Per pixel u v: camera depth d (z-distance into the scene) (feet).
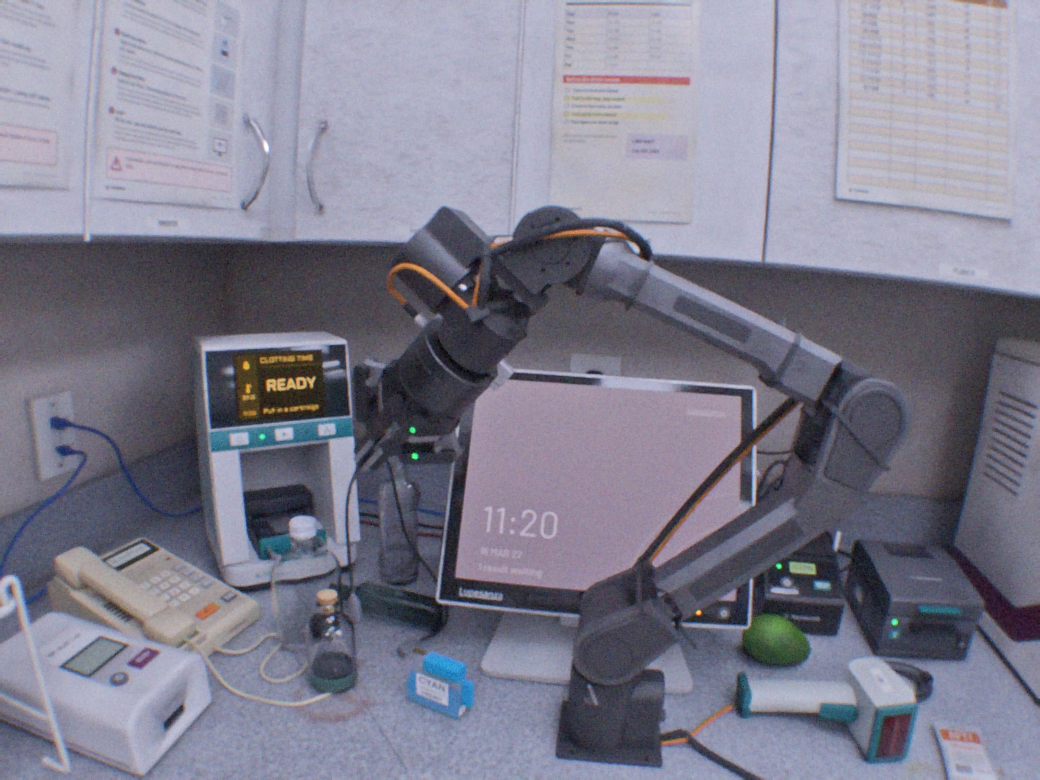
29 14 1.208
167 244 3.191
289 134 2.464
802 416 1.670
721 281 3.189
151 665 1.643
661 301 1.494
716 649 2.334
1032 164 1.855
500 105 2.214
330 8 2.258
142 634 1.969
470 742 1.800
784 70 1.990
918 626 2.151
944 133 1.900
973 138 1.879
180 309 3.365
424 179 2.325
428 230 1.560
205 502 2.773
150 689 1.541
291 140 2.467
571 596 2.132
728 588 1.610
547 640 2.330
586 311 3.363
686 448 2.242
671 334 3.296
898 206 2.001
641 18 2.048
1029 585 2.038
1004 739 1.691
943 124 1.894
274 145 2.486
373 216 2.394
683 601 1.637
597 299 1.556
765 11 1.959
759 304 3.172
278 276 3.688
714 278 3.194
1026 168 1.863
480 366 1.642
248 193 2.243
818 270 2.486
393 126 2.307
